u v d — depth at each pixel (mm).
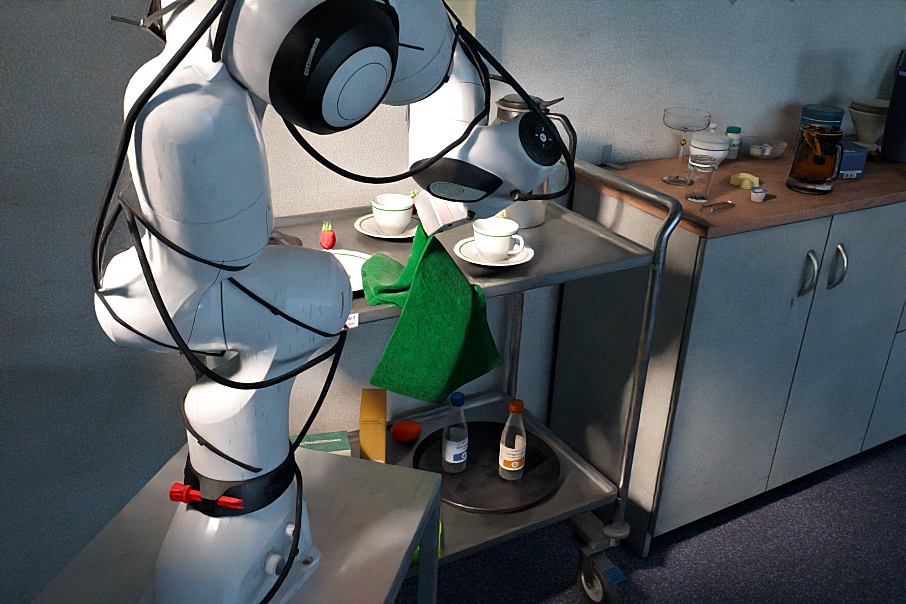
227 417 856
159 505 1060
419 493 1106
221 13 577
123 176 1494
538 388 2258
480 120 957
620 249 1594
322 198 1711
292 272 822
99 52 1397
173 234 684
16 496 1625
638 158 2116
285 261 827
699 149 2057
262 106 669
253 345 830
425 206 1137
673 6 1983
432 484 1125
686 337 1768
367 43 576
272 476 906
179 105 596
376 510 1070
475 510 1692
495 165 970
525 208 1654
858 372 2180
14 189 1412
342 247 1539
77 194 1467
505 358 2151
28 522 1658
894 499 2299
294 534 923
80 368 1591
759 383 1963
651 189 1599
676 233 1737
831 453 2276
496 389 2178
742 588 1959
